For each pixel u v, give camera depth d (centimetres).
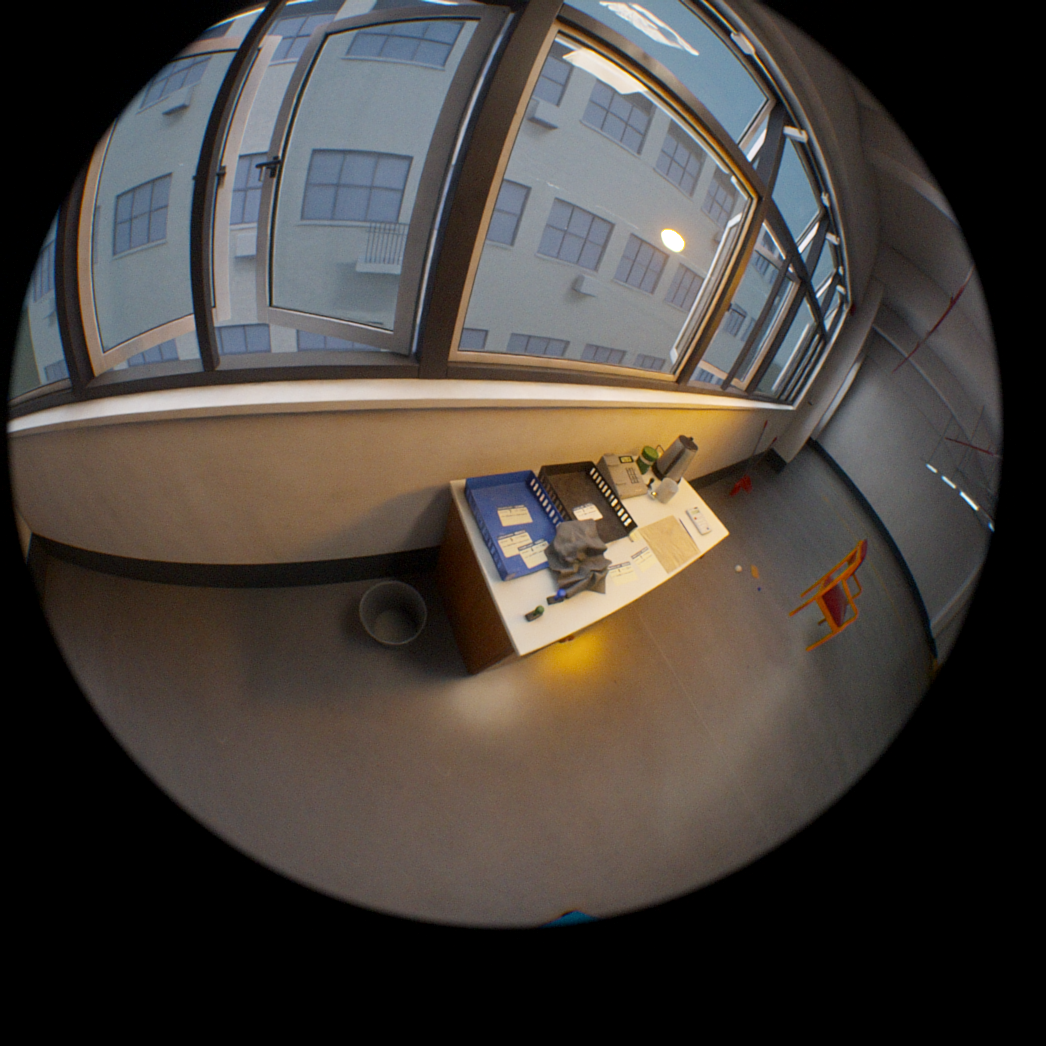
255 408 56.6
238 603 93.3
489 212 61.7
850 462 519.9
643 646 136.2
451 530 109.4
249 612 93.2
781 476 379.3
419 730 82.4
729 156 62.1
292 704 70.6
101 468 34.7
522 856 32.6
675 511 120.9
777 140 54.0
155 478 50.9
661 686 115.7
